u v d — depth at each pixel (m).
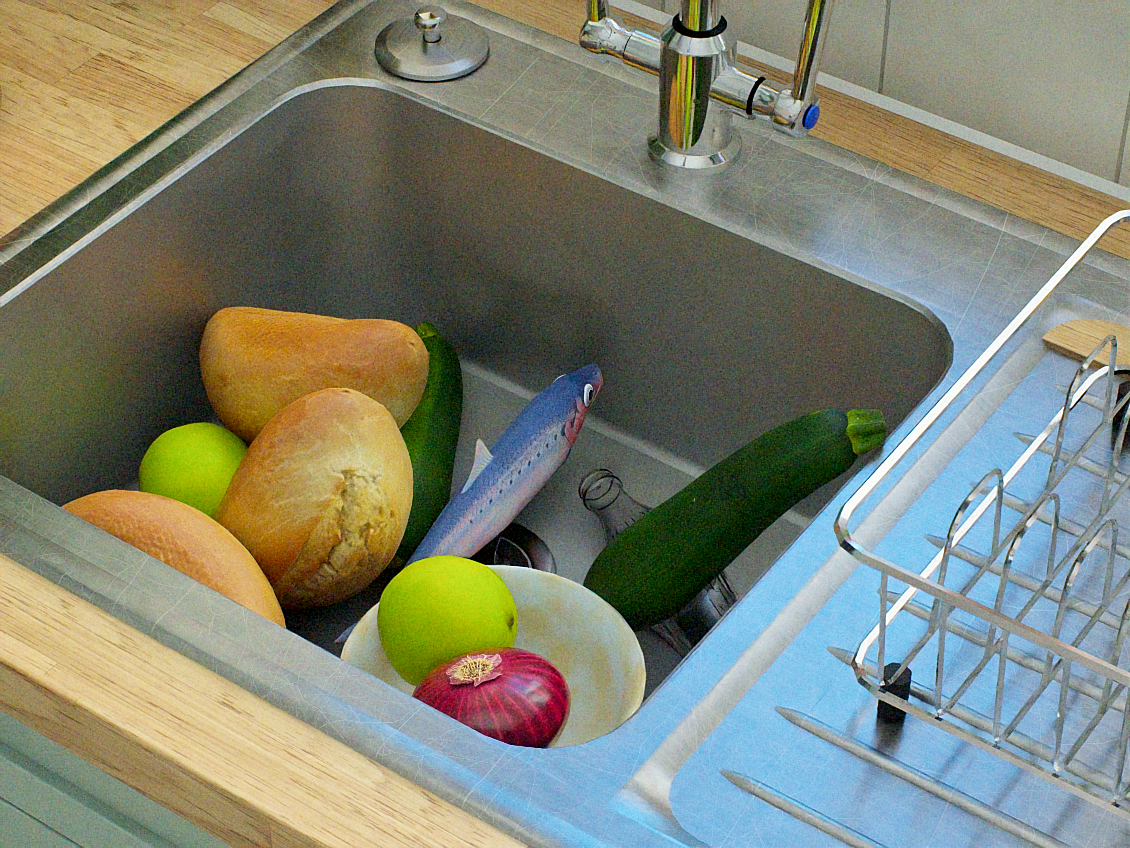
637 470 1.523
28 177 1.450
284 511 1.337
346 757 1.132
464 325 1.580
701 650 1.177
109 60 1.538
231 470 1.441
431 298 1.585
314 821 1.105
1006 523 1.250
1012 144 1.469
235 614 1.193
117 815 1.297
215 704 1.155
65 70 1.530
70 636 1.185
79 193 1.432
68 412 1.440
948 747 1.143
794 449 1.281
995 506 1.174
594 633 1.358
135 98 1.508
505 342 1.566
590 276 1.496
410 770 1.122
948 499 1.262
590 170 1.457
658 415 1.520
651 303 1.479
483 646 1.296
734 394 1.476
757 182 1.445
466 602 1.294
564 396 1.478
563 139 1.475
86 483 1.474
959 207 1.427
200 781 1.127
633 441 1.540
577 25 1.568
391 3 1.581
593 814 1.105
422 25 1.521
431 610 1.293
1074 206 1.434
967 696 1.166
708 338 1.466
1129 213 1.250
